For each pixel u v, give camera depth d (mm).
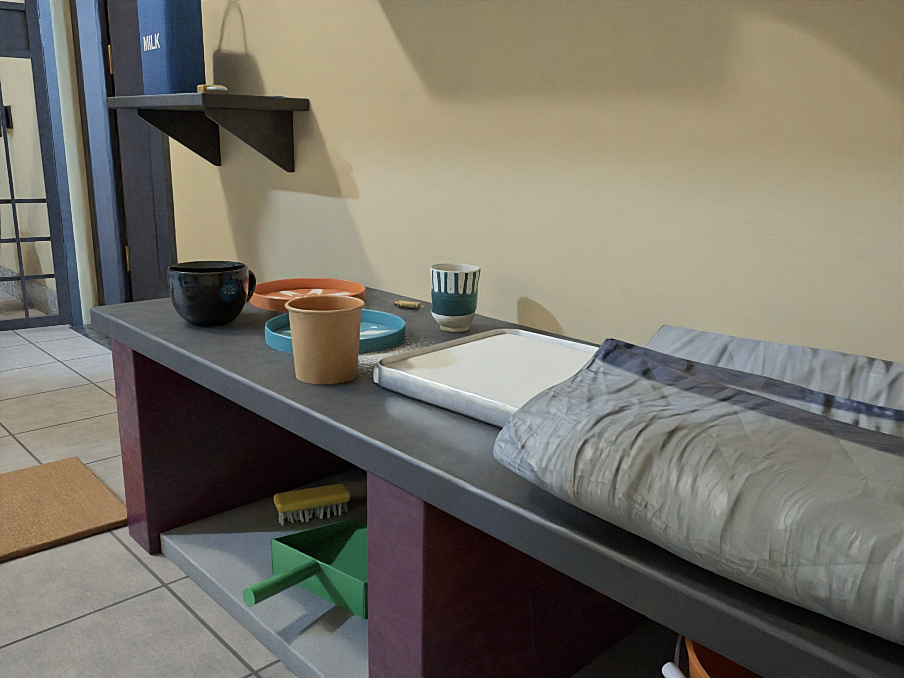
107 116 2947
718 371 719
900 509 484
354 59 1499
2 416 2068
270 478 1558
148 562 1387
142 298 3123
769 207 959
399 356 990
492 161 1282
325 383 957
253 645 1170
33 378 2386
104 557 1400
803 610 516
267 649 1161
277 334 1100
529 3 1175
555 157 1186
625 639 1141
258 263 1893
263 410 944
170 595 1290
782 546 496
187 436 1414
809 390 672
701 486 541
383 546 856
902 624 448
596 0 1090
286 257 1795
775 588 501
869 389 651
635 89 1068
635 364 733
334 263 1659
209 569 1298
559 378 927
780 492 515
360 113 1513
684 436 585
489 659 920
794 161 929
